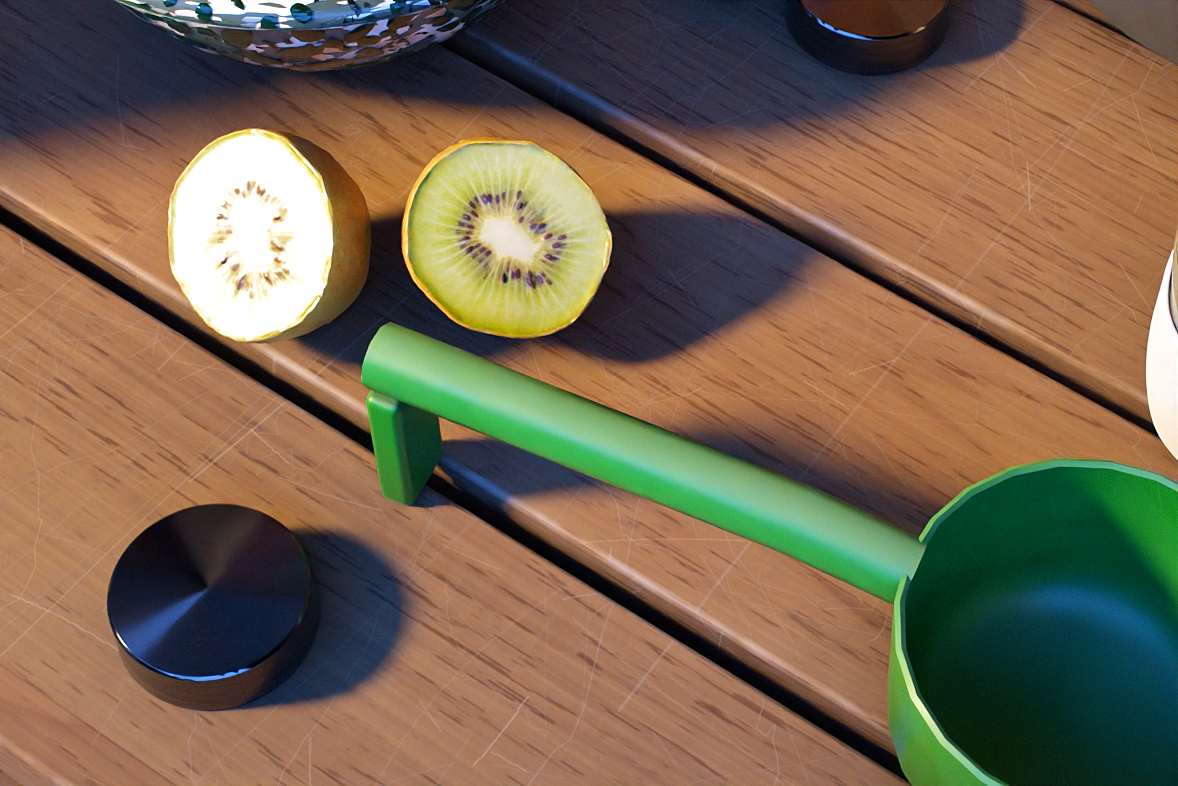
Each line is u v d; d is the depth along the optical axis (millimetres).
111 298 498
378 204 517
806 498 419
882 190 525
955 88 544
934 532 421
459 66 541
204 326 502
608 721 446
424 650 453
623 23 551
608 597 462
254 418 482
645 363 495
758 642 457
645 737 444
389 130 529
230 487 472
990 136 536
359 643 453
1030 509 441
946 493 479
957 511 425
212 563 447
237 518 453
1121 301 510
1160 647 454
